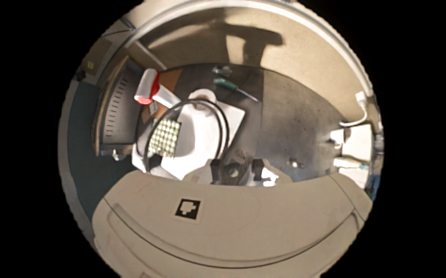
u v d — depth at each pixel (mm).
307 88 286
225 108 345
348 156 175
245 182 344
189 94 369
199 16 83
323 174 281
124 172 985
